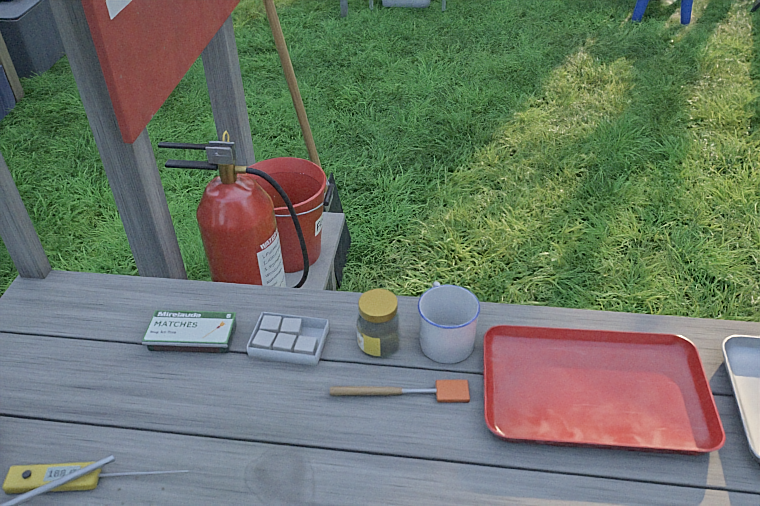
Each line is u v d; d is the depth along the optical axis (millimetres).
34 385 1024
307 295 1149
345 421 958
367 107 3253
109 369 1042
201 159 2928
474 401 977
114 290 1173
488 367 1008
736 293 2209
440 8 4086
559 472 894
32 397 1007
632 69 3352
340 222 2075
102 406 991
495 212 2573
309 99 3299
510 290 2246
